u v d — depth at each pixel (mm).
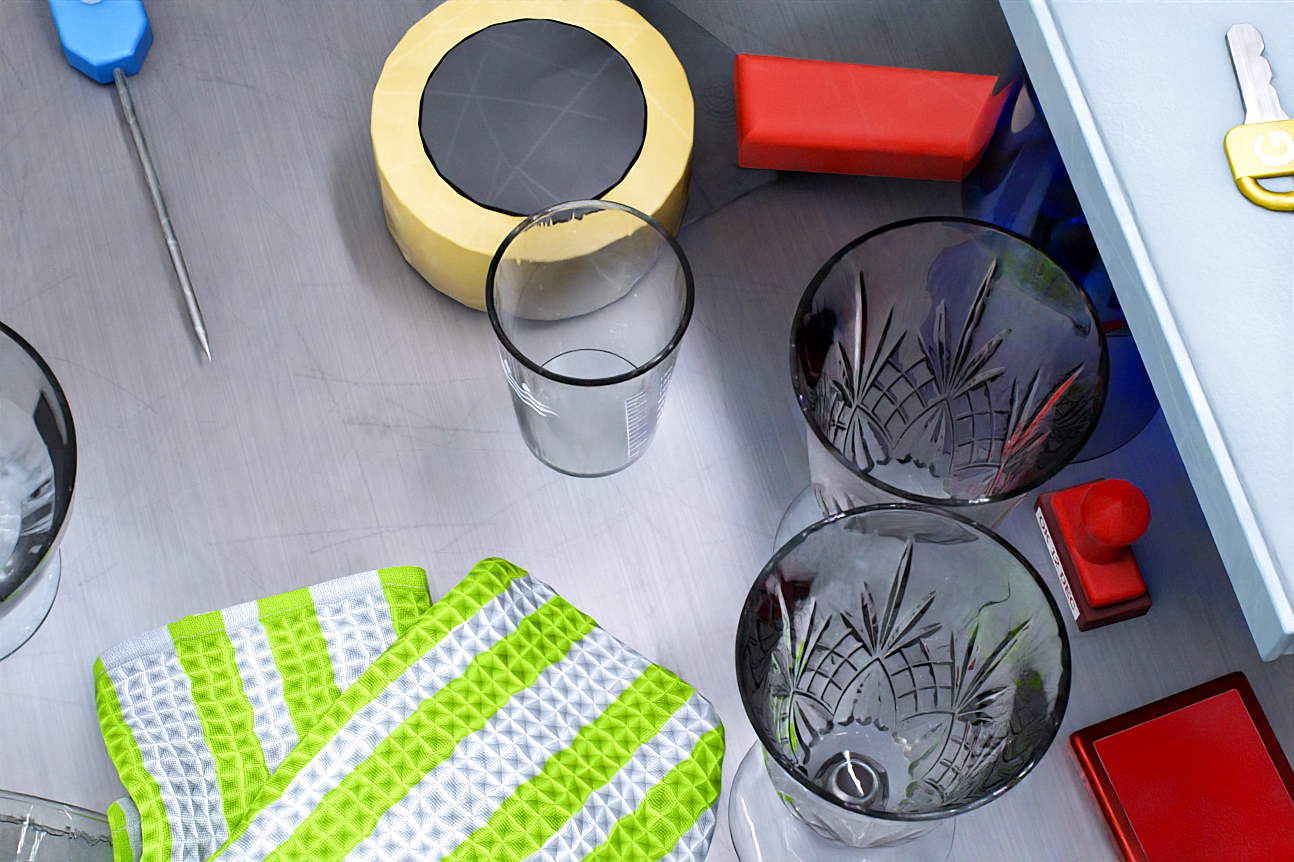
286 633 872
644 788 848
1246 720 872
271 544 901
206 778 834
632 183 898
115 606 891
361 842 813
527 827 823
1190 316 631
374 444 916
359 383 925
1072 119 643
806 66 929
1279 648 601
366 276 940
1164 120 651
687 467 916
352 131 962
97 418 917
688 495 912
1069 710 885
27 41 973
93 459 911
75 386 922
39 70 969
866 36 983
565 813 830
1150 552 908
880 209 955
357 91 969
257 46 975
